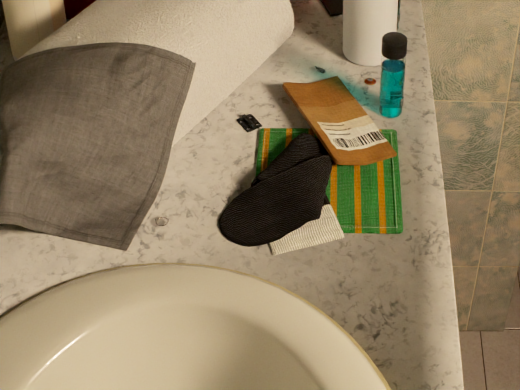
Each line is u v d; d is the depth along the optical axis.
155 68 1.022
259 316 0.896
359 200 1.010
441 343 0.876
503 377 1.898
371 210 0.999
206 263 0.959
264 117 1.116
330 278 0.938
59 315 0.903
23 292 0.939
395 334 0.886
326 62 1.187
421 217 0.992
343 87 1.143
